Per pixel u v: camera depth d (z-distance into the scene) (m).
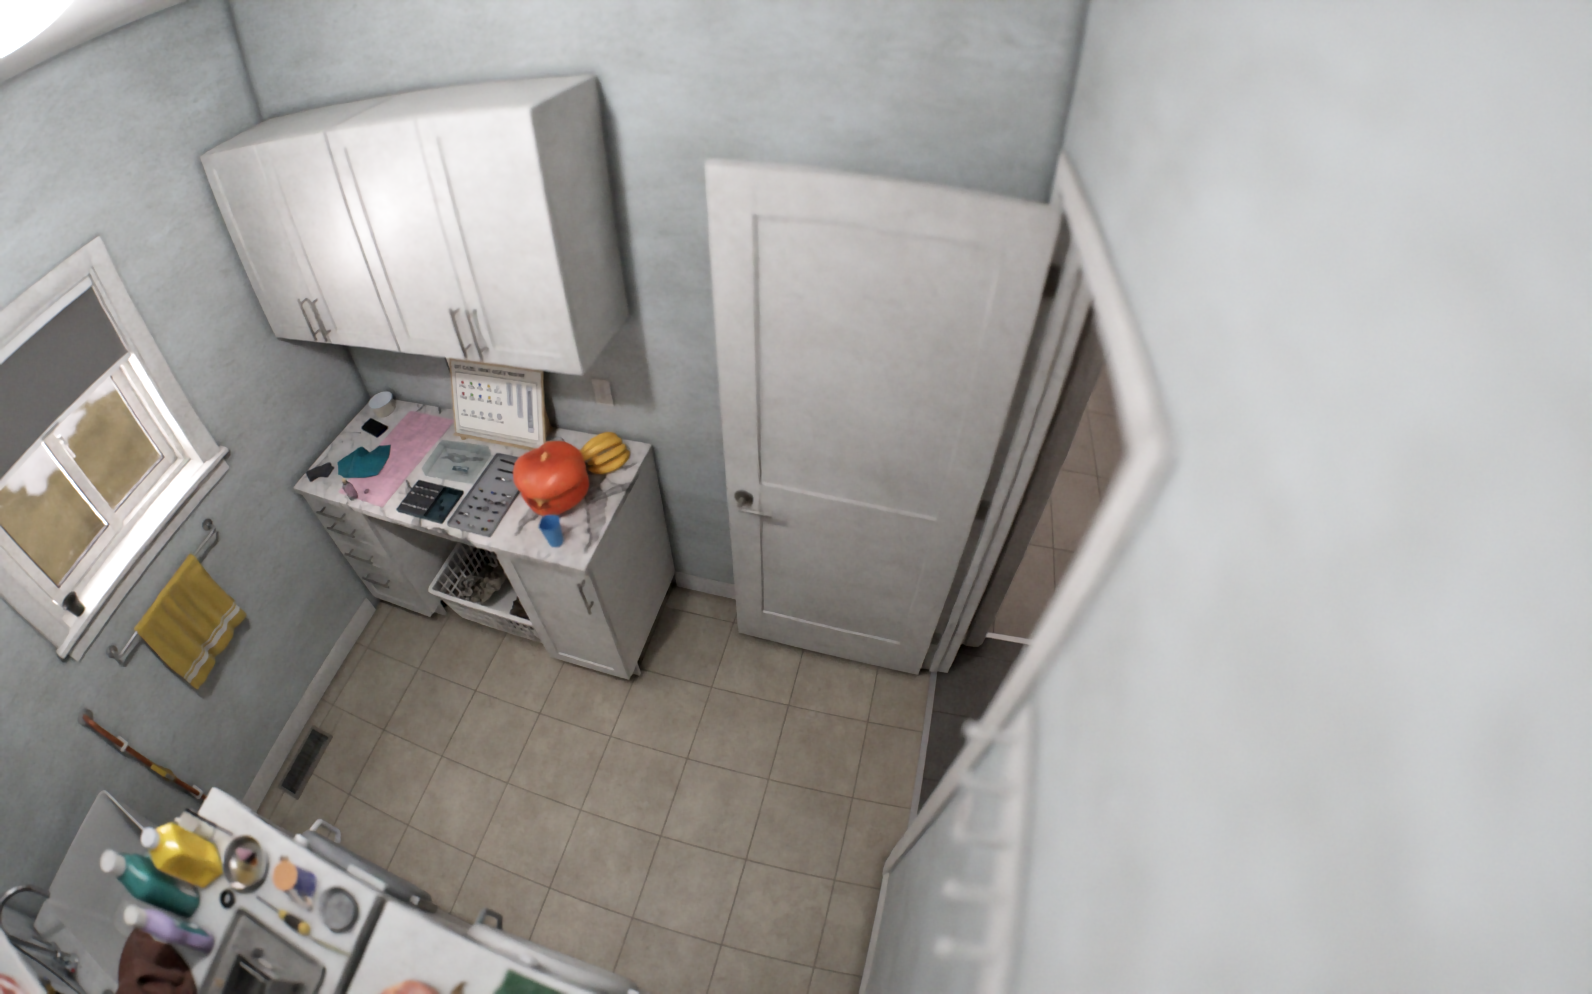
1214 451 0.511
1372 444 0.291
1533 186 0.155
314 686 2.508
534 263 1.575
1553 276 0.150
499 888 2.052
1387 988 0.161
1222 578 0.460
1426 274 0.243
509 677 2.698
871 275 1.527
